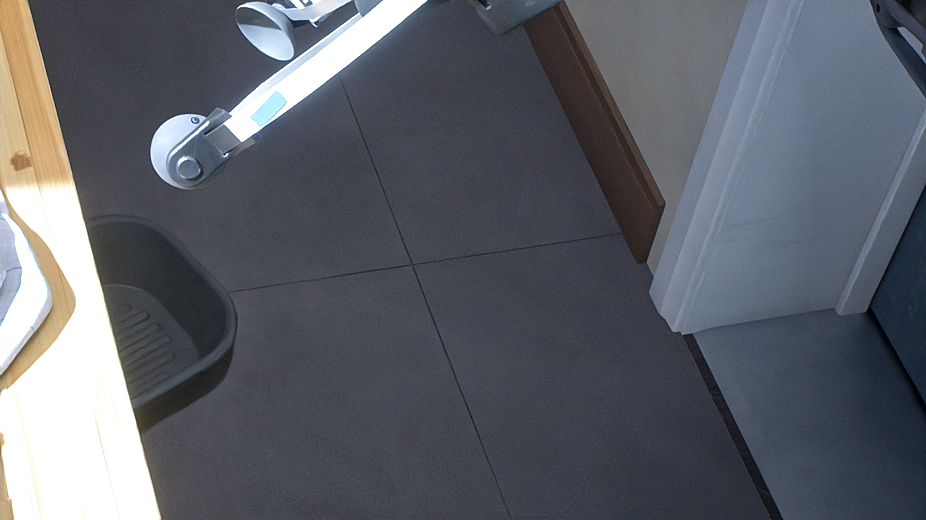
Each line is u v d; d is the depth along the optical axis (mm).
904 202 2049
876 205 2062
